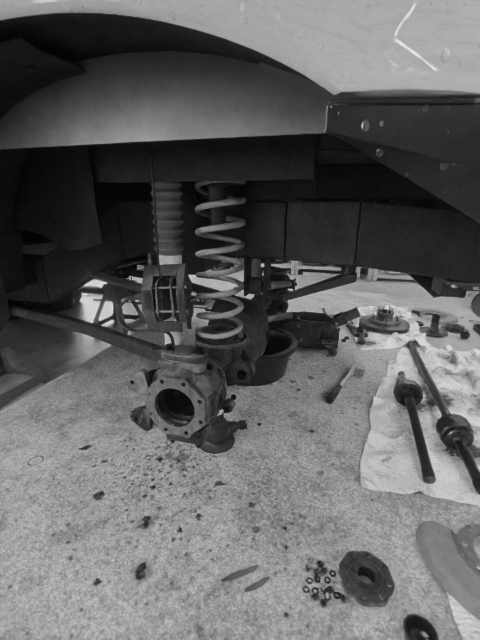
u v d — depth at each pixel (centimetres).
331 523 82.3
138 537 78.4
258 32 32.4
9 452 105.3
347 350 183.6
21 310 125.0
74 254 107.8
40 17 48.2
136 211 99.3
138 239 101.8
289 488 92.6
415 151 34.4
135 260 132.1
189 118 60.2
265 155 73.2
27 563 72.3
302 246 92.1
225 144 74.6
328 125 34.2
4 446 107.9
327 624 62.0
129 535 78.9
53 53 58.6
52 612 63.5
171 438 84.5
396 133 34.0
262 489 92.2
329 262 89.4
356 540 78.0
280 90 55.2
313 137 69.7
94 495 89.8
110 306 264.0
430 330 209.0
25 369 150.1
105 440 111.2
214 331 96.9
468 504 87.7
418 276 123.1
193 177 78.7
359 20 30.5
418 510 85.9
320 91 53.8
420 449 102.3
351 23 30.7
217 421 106.2
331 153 70.7
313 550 75.7
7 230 92.2
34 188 88.3
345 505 87.3
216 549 75.8
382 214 81.0
